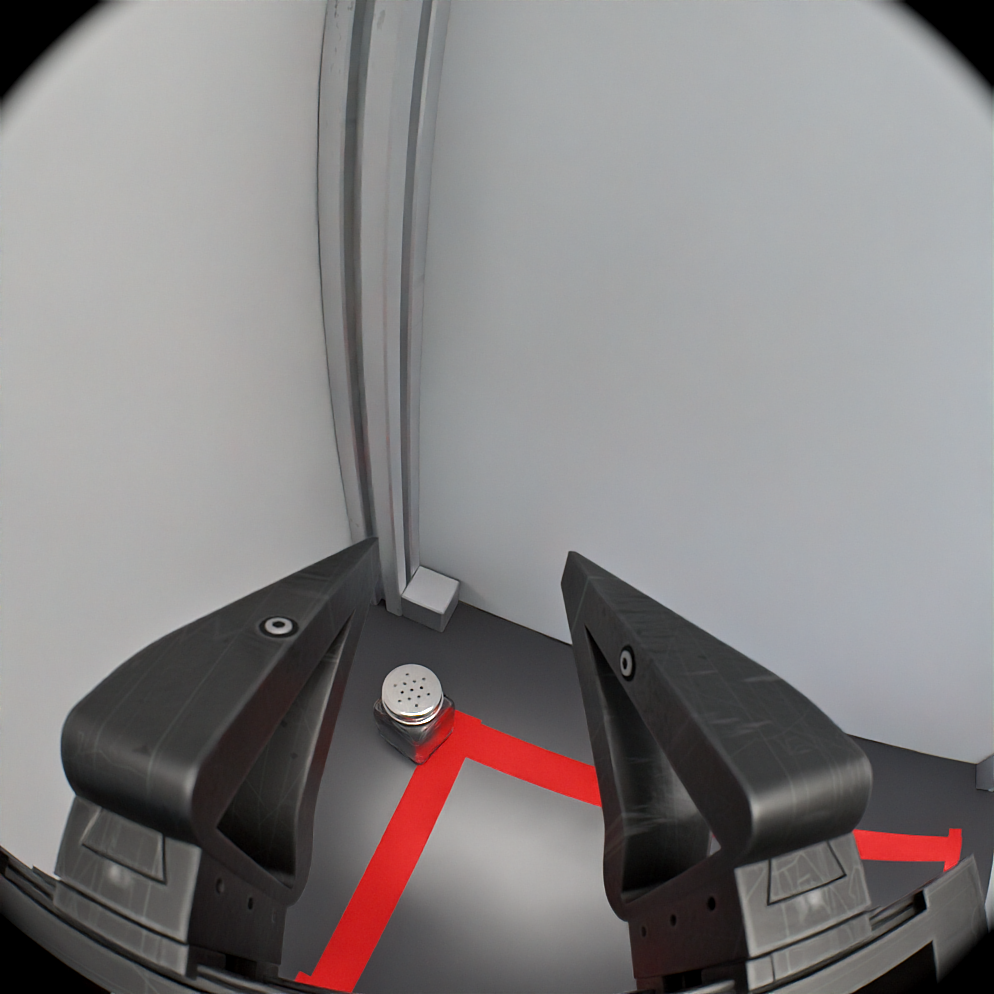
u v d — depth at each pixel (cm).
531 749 38.1
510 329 25.6
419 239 22.6
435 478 36.0
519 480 33.1
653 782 7.7
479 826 33.4
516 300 24.3
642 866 6.9
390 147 16.6
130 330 13.1
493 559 40.2
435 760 36.6
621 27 12.7
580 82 15.3
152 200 11.3
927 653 28.6
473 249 23.0
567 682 42.5
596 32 13.2
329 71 14.3
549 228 20.9
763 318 19.9
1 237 6.4
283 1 9.8
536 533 36.1
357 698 39.1
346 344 25.1
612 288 22.0
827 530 26.0
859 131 11.8
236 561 24.6
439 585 43.3
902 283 15.3
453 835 32.7
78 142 7.1
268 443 24.1
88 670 15.0
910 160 11.3
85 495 13.5
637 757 8.0
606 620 8.7
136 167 9.9
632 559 34.2
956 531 21.5
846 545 26.1
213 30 8.5
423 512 39.3
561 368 26.2
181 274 14.3
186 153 11.4
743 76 12.5
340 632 9.2
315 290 22.7
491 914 28.6
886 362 18.2
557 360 25.9
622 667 7.7
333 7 11.7
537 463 31.5
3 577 10.1
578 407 27.5
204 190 13.2
